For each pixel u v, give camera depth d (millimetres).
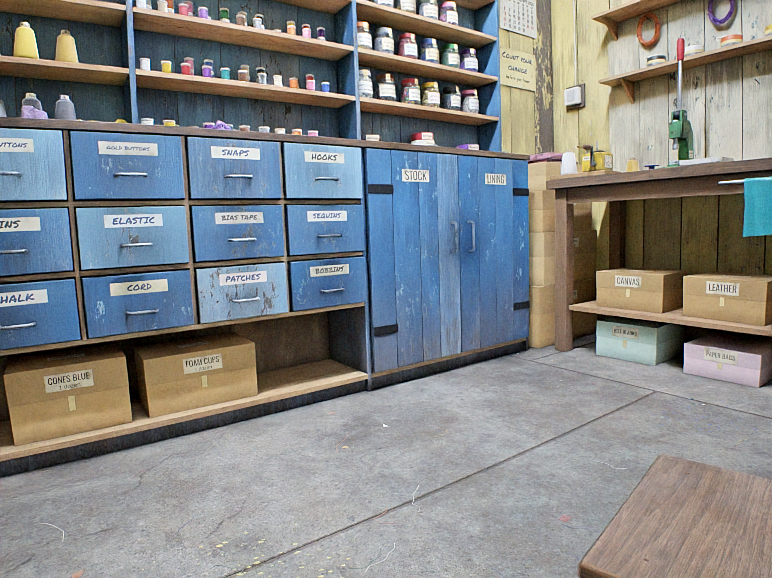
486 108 2405
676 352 2136
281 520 1025
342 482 1178
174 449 1383
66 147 1239
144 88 1595
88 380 1341
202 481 1197
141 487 1169
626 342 2101
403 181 1838
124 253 1322
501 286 2184
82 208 1256
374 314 1806
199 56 1687
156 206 1427
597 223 2664
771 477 1086
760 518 535
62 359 1372
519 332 2277
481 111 2434
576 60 2664
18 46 1291
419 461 1273
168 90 1639
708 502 577
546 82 2766
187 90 1653
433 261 1949
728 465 1158
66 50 1374
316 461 1292
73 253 1267
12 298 1179
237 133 1482
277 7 1832
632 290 2081
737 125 2036
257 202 1547
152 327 1377
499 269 2169
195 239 1428
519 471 1197
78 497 1121
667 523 542
